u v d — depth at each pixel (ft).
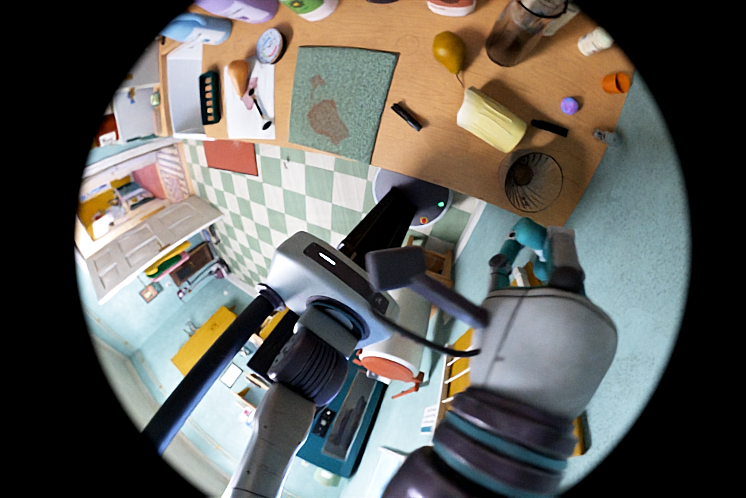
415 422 2.555
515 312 0.214
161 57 1.246
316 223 6.091
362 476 3.316
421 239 5.185
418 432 2.234
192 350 6.401
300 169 5.142
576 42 0.525
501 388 0.176
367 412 5.811
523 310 0.207
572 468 0.334
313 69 1.164
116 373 3.077
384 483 2.536
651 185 0.463
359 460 4.705
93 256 3.064
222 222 8.277
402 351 2.782
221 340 0.906
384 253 0.263
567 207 1.151
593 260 0.853
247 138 1.720
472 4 0.583
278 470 0.381
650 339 0.340
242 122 1.619
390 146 1.390
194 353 6.357
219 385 6.272
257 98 1.423
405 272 0.266
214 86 1.362
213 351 0.836
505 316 0.222
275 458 0.415
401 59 1.003
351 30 0.938
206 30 0.793
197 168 6.755
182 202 7.276
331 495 3.968
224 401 5.804
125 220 7.005
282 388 0.694
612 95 0.594
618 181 0.710
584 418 0.467
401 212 3.368
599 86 0.614
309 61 1.127
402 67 1.035
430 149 1.312
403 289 3.882
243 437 4.906
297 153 4.875
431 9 0.720
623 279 0.593
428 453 0.178
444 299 0.255
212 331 7.570
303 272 0.992
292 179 5.423
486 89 0.958
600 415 0.398
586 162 0.927
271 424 0.521
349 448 4.629
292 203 5.954
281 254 0.984
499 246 2.451
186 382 0.632
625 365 0.412
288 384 0.736
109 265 3.383
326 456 4.252
